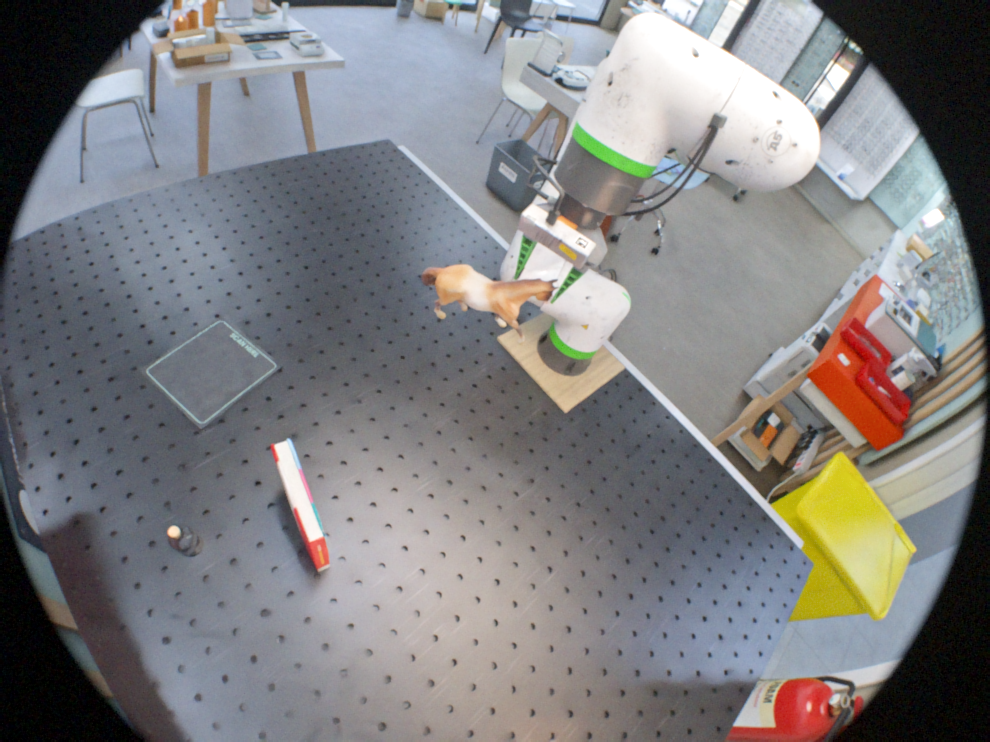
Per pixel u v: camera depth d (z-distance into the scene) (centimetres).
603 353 120.1
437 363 103.6
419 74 377.4
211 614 63.8
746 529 101.9
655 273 296.6
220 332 91.6
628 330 254.4
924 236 347.8
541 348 111.8
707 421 231.5
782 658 166.9
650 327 261.9
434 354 104.9
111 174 211.5
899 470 141.0
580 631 78.7
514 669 72.1
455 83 385.7
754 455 216.6
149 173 219.4
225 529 71.5
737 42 517.1
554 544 86.9
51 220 184.0
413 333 106.6
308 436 85.0
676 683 77.4
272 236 111.5
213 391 84.0
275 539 73.1
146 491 70.6
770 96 35.9
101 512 66.7
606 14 698.5
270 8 210.0
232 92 285.1
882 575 125.3
